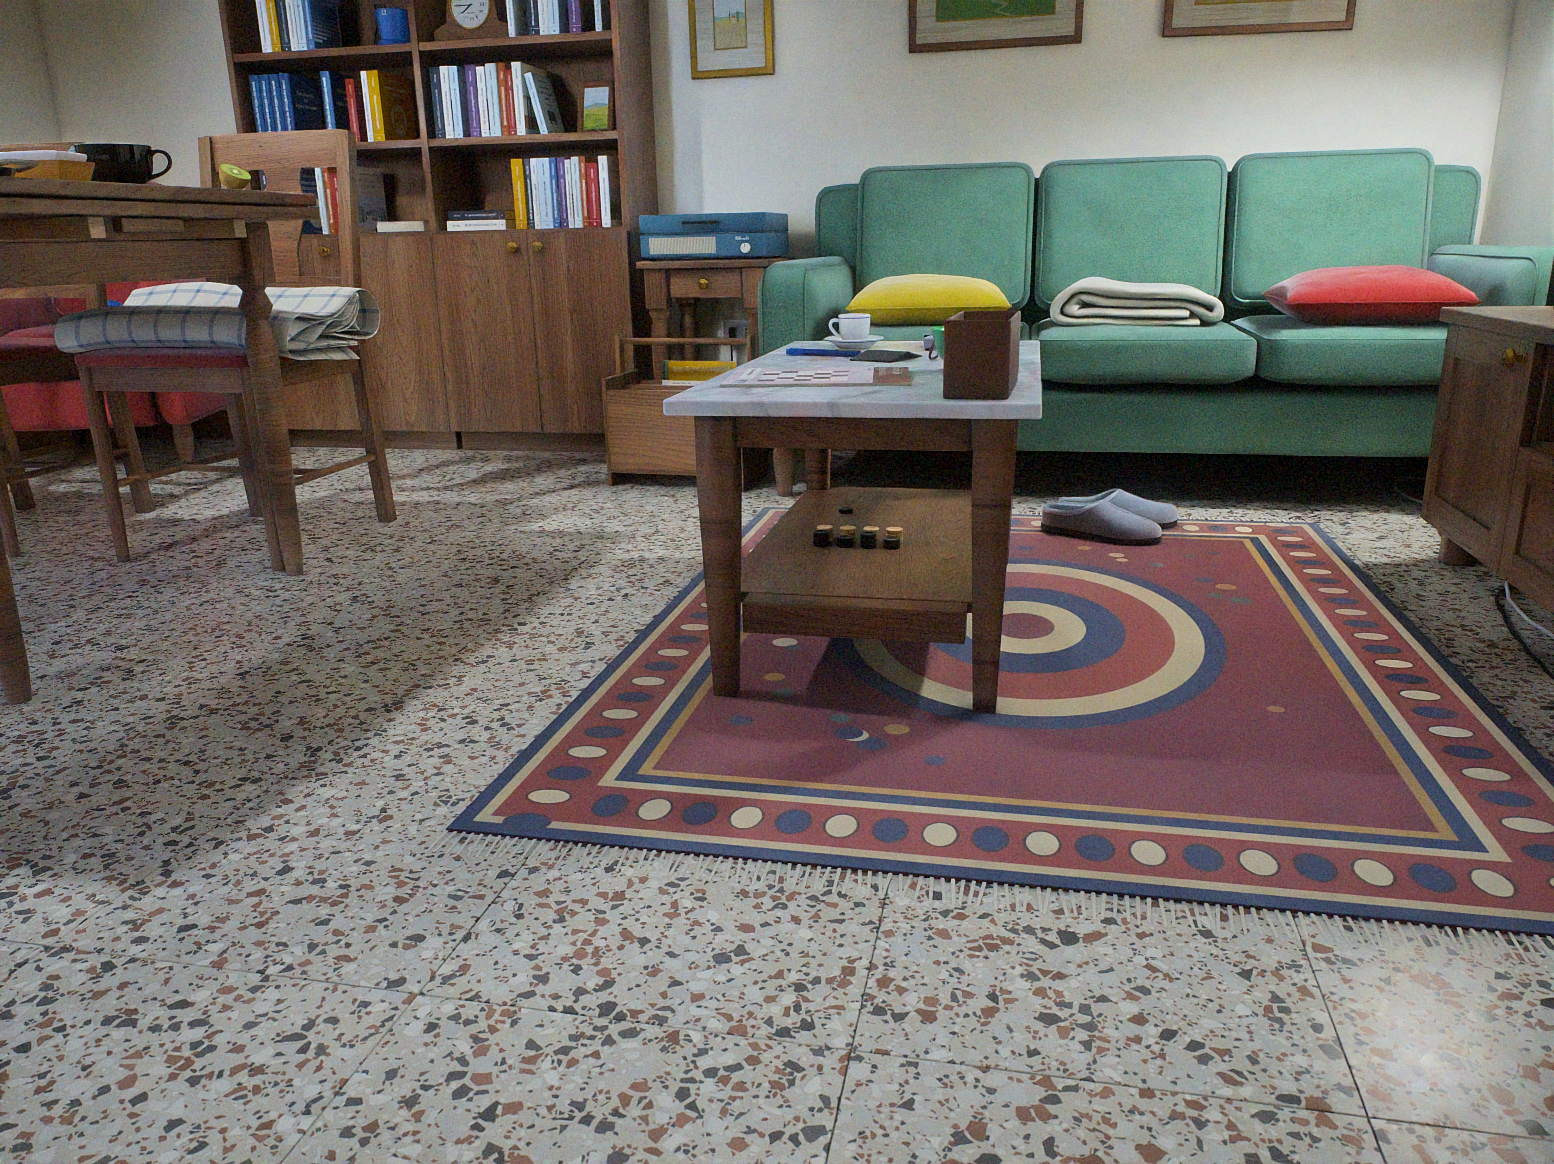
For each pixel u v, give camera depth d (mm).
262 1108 911
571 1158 854
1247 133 3309
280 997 1046
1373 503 2815
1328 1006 1002
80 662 1916
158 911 1187
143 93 4007
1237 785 1393
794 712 1636
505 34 3453
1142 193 3176
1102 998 1019
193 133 4010
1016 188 3256
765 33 3489
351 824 1357
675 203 3719
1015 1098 904
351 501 3091
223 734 1618
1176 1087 911
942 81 3444
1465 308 2171
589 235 3477
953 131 3477
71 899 1212
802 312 2848
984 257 3290
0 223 1780
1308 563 2306
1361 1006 1001
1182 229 3165
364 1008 1028
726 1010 1015
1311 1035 967
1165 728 1557
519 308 3591
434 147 3569
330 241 3664
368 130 3583
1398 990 1021
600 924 1147
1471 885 1171
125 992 1058
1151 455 3479
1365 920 1125
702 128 3633
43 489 3341
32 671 1880
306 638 2010
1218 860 1228
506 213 3624
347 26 3591
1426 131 3213
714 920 1149
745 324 3775
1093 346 2696
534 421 3690
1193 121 3330
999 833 1293
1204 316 2740
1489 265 2711
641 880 1224
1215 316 2728
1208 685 1700
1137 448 2772
